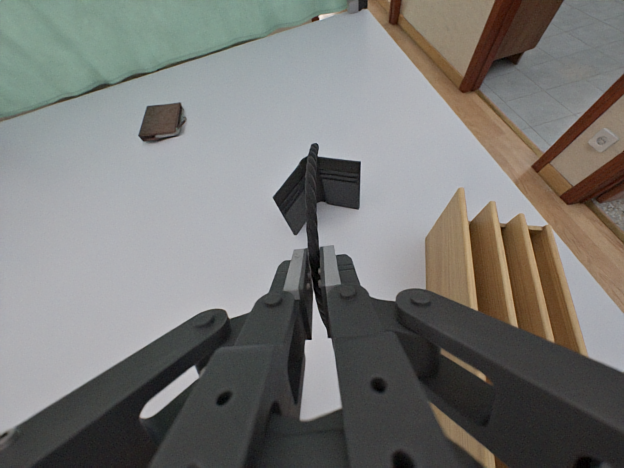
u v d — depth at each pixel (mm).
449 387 54
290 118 513
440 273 251
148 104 648
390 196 377
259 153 478
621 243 1108
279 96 559
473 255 257
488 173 366
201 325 56
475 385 54
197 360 52
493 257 217
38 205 523
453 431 182
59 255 441
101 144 595
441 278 246
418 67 1991
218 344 56
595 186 1090
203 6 641
